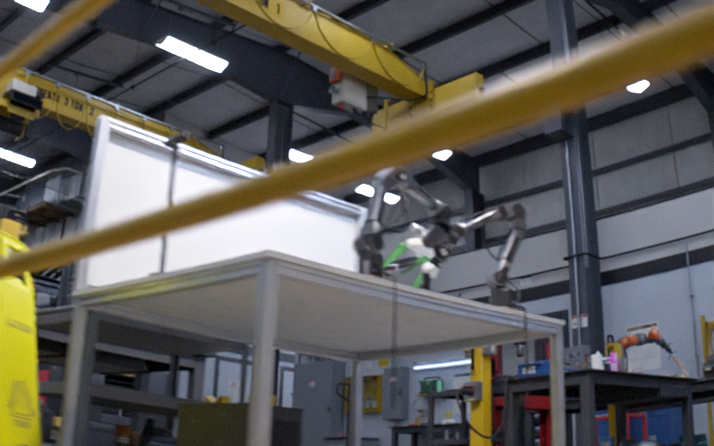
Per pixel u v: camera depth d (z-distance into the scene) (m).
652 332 8.179
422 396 10.742
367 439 10.866
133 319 3.065
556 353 3.004
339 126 18.845
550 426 6.223
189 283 2.453
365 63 11.481
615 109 17.000
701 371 8.134
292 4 10.896
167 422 3.878
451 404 10.427
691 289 8.636
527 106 0.664
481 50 15.669
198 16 15.140
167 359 4.276
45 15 14.938
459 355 10.691
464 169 18.799
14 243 2.784
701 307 8.475
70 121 13.527
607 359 5.620
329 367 11.989
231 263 2.325
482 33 15.227
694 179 15.154
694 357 8.272
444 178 20.119
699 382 5.889
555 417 2.887
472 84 11.618
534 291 10.248
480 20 14.594
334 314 2.917
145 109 19.278
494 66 16.091
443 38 15.142
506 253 3.059
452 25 15.196
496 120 0.685
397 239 20.401
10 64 1.686
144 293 2.613
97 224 3.147
